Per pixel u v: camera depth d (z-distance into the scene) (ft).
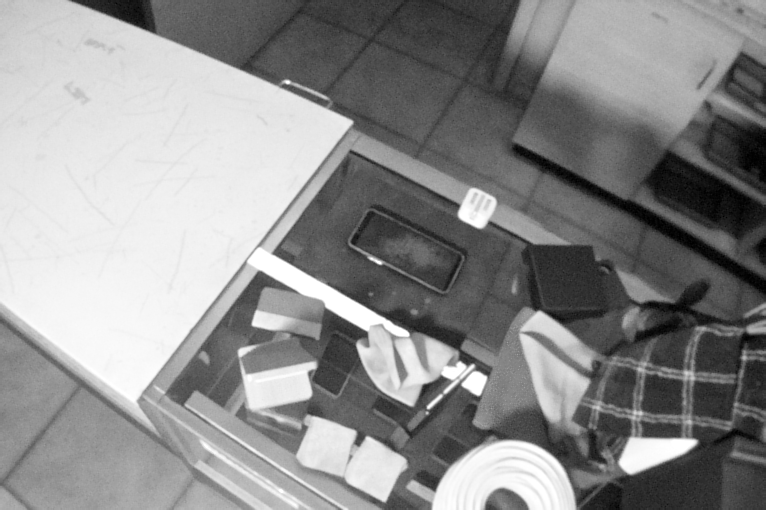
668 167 6.389
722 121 5.495
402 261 2.664
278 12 7.925
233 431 2.368
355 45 8.047
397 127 7.235
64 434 5.419
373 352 2.452
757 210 5.622
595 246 6.286
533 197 6.650
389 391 2.387
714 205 6.110
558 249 2.556
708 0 4.120
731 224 5.986
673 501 1.729
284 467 2.287
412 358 2.351
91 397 5.603
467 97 7.495
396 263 2.660
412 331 4.107
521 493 2.095
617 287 2.553
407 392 2.391
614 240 6.318
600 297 2.425
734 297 5.871
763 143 5.504
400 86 7.610
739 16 4.032
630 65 5.009
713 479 1.541
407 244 2.706
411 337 2.418
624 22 4.730
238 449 2.328
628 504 2.037
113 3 5.825
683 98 4.866
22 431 5.435
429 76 7.705
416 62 7.851
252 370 2.116
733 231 5.935
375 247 2.704
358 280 2.658
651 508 1.858
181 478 5.196
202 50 6.755
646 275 6.070
